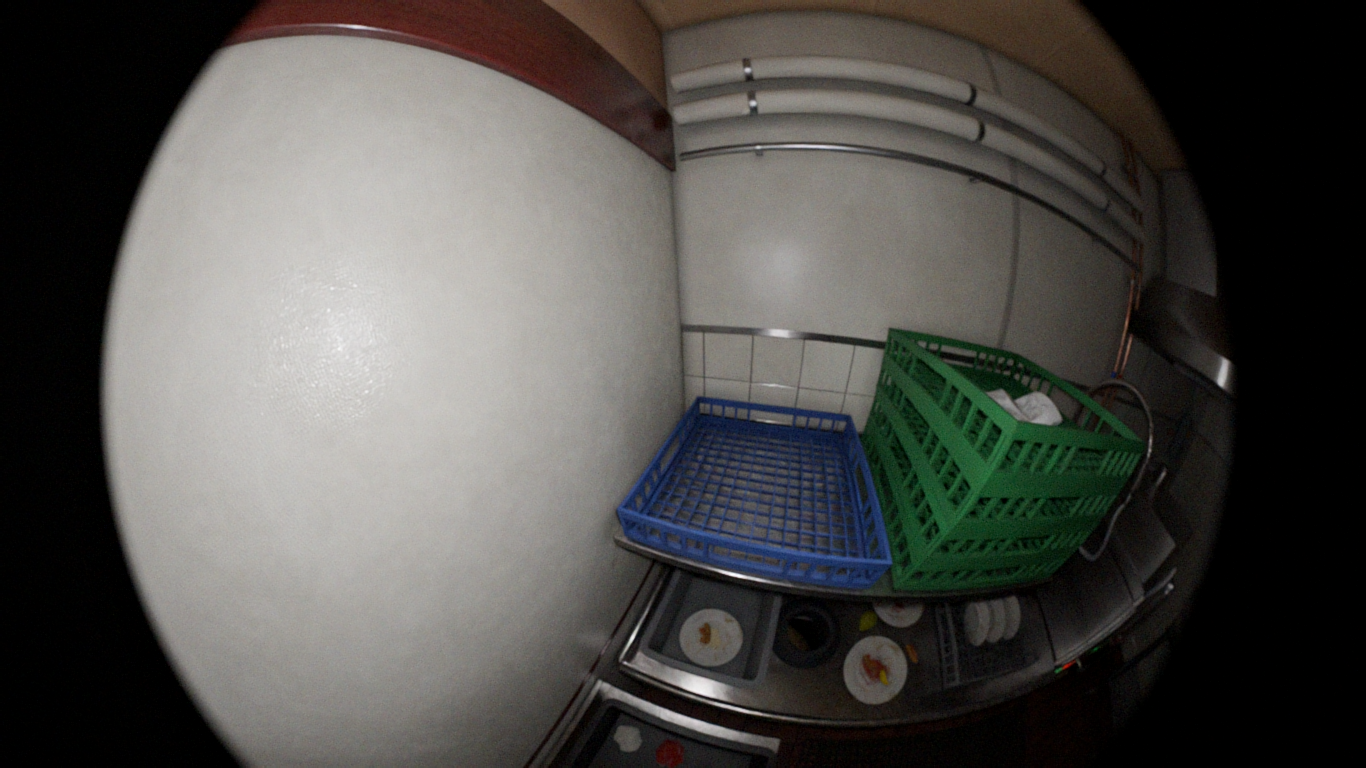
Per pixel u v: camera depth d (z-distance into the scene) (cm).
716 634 71.5
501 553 28.7
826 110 35.0
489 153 19.0
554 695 34.4
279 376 6.4
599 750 33.5
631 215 48.6
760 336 74.7
